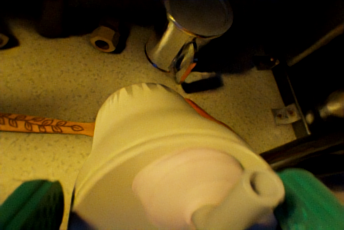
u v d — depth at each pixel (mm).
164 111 123
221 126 112
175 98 155
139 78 486
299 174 95
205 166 86
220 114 512
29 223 76
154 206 88
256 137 519
